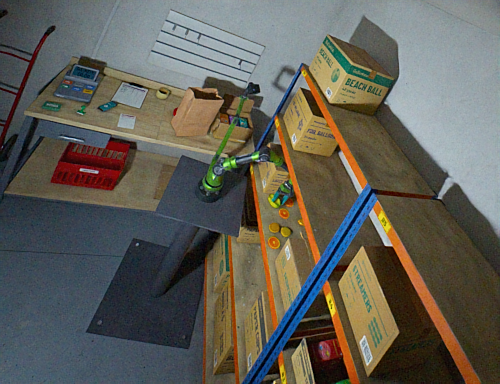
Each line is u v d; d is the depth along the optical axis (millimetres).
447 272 987
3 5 2009
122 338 1616
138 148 2676
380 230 1632
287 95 2313
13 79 2144
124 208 2154
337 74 1903
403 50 2126
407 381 976
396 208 1198
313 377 1094
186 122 2235
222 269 2058
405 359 992
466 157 1430
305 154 1989
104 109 2039
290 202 2087
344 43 2225
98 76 2330
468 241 1217
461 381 1036
